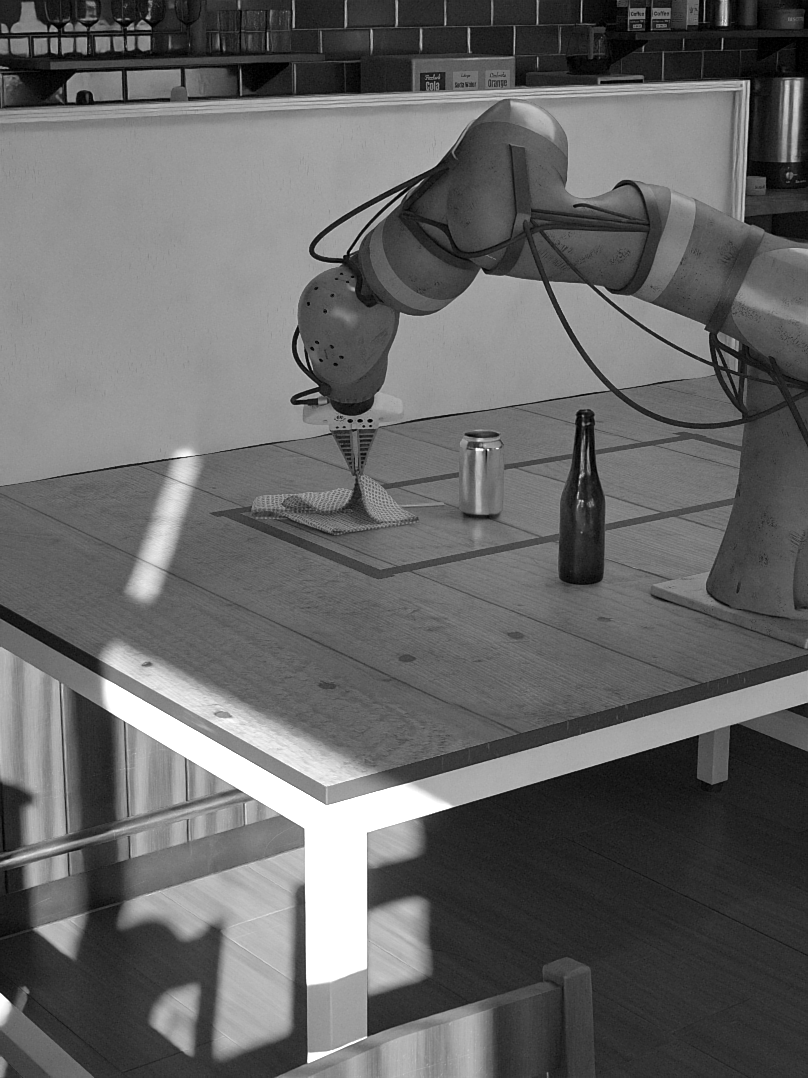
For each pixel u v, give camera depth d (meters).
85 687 2.446
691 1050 3.230
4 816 3.504
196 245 3.296
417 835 4.037
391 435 3.528
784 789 4.265
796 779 4.318
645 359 3.949
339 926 2.075
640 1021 3.320
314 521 2.938
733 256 2.397
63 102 5.843
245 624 2.509
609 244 2.378
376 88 6.318
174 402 3.341
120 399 3.284
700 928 3.644
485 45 6.734
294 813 2.090
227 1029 3.292
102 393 3.260
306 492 3.059
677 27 7.078
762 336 2.408
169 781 3.703
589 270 2.396
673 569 2.743
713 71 7.400
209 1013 3.343
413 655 2.397
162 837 3.720
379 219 3.501
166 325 3.300
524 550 2.831
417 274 2.513
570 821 4.104
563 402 3.800
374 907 3.725
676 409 3.742
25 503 3.075
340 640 2.450
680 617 2.540
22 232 3.111
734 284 2.393
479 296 3.670
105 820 3.635
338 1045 2.110
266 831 3.918
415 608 2.574
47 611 2.558
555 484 3.195
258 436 3.455
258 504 3.009
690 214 2.408
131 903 3.738
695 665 2.364
